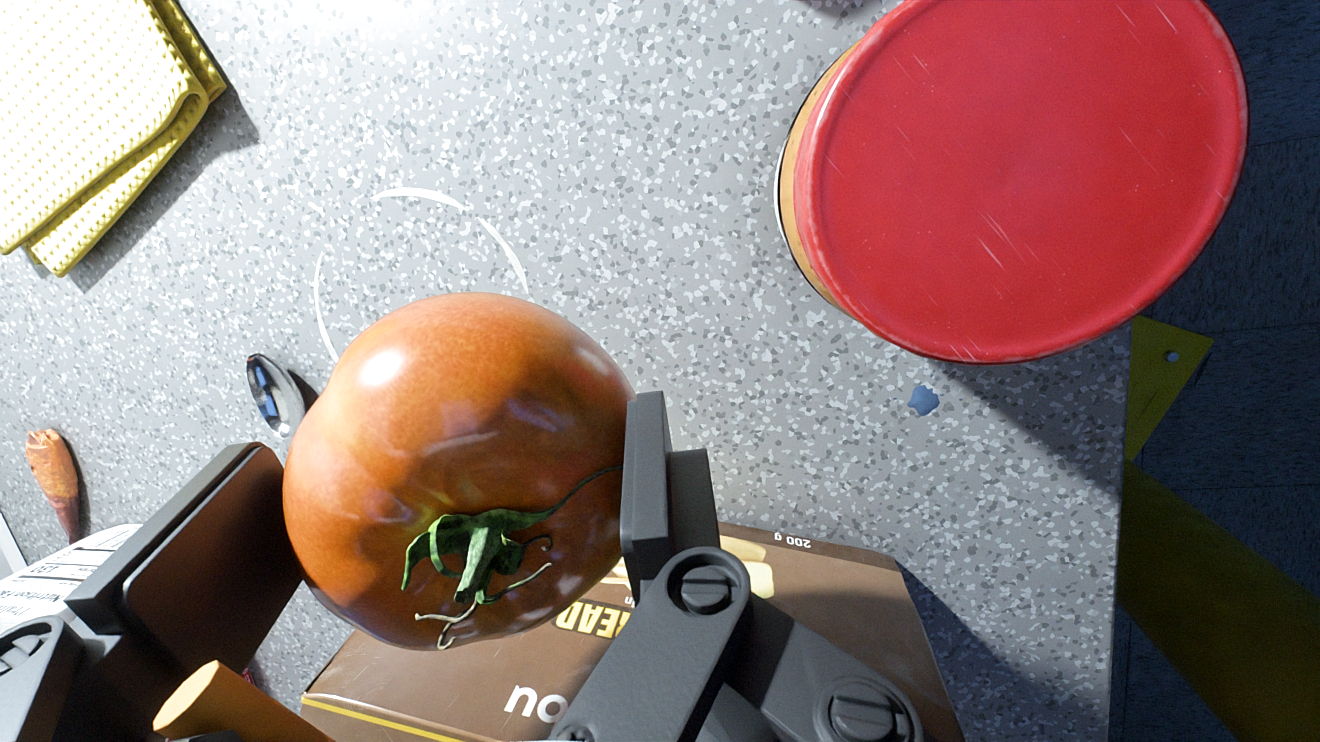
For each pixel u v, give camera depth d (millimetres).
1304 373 970
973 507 232
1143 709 1198
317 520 100
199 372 292
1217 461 1035
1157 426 1039
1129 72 93
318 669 338
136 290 285
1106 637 236
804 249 127
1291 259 928
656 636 66
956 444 226
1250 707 449
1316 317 944
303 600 324
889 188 104
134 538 92
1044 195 100
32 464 318
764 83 204
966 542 237
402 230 247
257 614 108
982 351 109
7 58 249
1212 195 95
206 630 97
